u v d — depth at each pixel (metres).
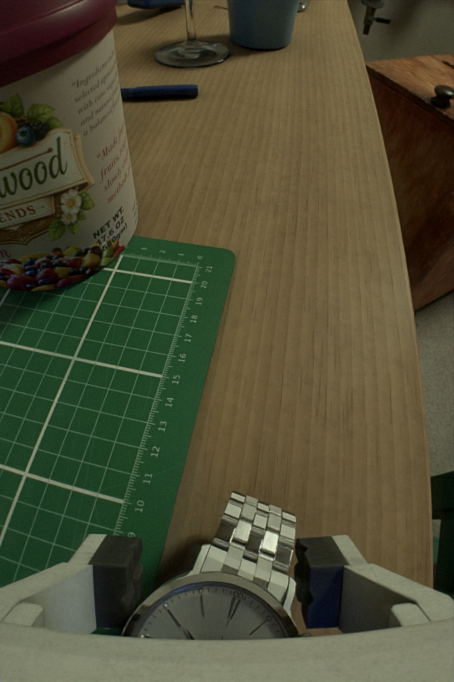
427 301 1.111
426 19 1.071
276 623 0.068
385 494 0.122
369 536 0.115
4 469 0.122
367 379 0.145
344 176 0.215
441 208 0.697
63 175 0.118
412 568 0.109
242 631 0.067
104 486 0.120
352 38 0.353
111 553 0.080
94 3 0.089
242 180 0.211
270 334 0.156
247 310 0.162
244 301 0.165
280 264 0.176
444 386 1.040
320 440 0.132
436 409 1.002
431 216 0.740
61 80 0.095
